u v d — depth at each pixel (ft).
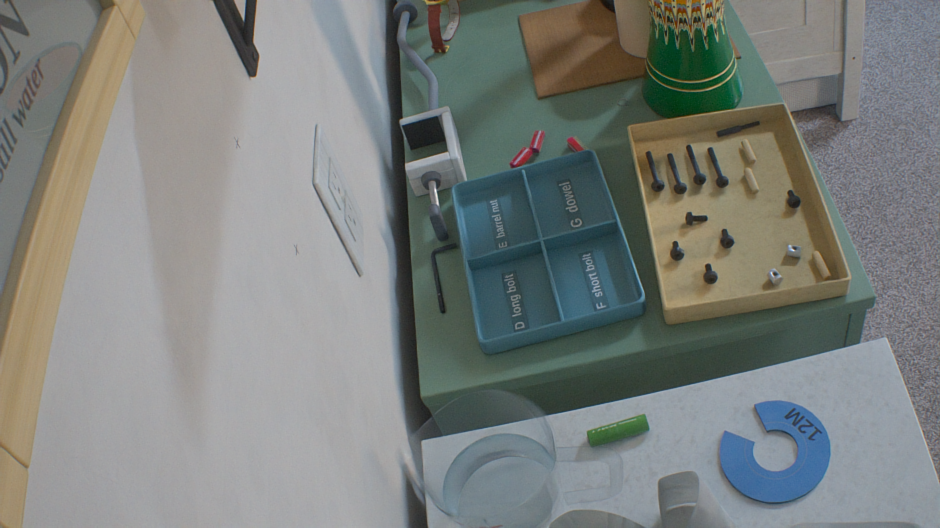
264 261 1.716
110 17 1.061
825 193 2.713
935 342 4.916
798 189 2.734
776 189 2.753
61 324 0.947
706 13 2.700
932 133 5.899
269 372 1.614
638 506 2.205
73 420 0.928
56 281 0.843
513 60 3.432
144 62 1.304
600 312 2.543
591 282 2.689
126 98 1.222
